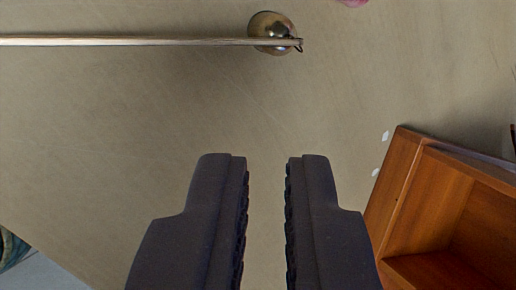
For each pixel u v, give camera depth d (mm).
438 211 450
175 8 221
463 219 493
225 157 85
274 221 329
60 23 188
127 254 250
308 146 326
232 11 244
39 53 186
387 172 398
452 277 420
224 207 70
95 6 195
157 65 224
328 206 76
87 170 218
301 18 280
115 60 209
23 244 686
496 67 507
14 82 184
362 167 386
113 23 203
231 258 60
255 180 300
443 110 454
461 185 468
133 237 249
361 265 63
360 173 387
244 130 279
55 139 202
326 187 83
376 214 399
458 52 434
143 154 236
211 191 73
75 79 200
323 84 315
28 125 193
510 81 550
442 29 400
